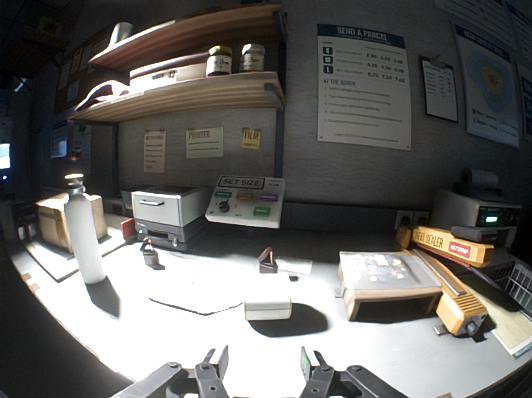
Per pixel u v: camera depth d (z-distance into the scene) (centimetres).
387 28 64.4
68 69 94.0
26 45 54.2
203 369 8.5
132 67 79.3
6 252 26.5
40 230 39.5
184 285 41.4
